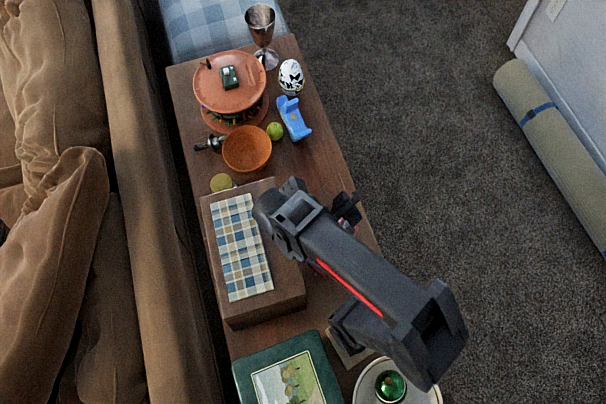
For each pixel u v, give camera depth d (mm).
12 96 1250
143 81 1134
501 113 2069
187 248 1556
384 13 2345
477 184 1911
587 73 1836
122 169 999
